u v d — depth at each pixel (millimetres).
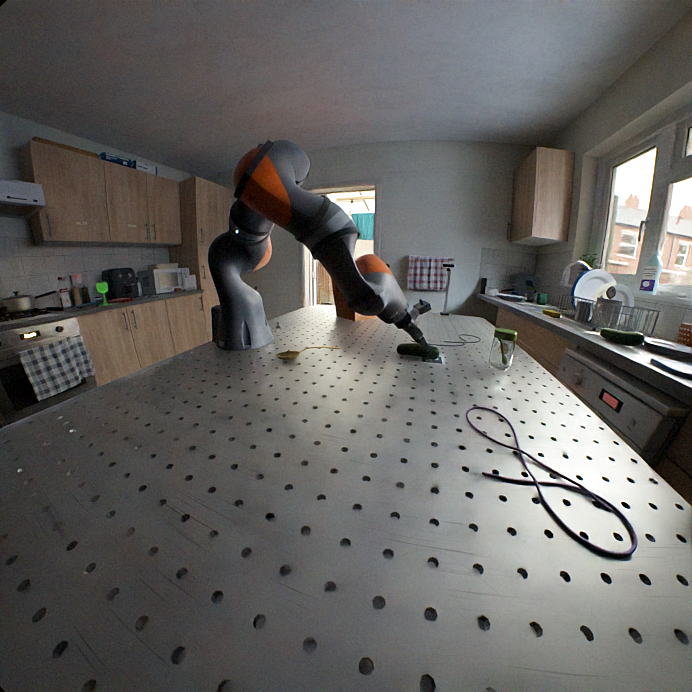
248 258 770
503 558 190
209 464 317
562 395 520
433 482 305
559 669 96
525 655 110
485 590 163
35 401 946
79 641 94
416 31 765
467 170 1856
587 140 1065
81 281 1465
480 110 1308
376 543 222
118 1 469
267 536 222
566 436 369
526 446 358
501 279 2094
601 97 870
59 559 142
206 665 105
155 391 508
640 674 78
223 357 753
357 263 613
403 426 436
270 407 486
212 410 457
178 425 396
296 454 359
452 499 274
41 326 968
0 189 700
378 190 2119
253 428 414
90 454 285
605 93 835
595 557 167
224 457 336
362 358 775
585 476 274
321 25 749
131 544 180
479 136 1652
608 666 88
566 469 294
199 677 98
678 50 428
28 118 846
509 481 291
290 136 1834
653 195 771
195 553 189
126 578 148
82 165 1138
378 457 358
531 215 1489
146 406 442
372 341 956
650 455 356
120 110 1069
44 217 1007
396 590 172
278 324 1172
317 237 519
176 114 1266
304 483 304
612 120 839
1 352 779
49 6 390
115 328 1476
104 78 795
